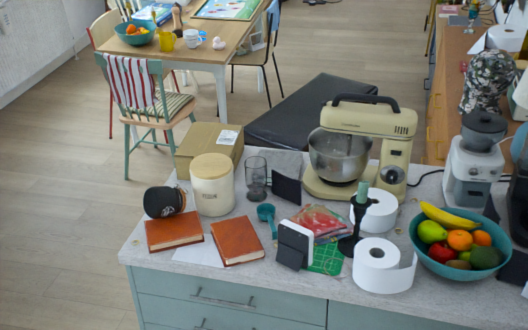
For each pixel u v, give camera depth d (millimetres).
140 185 3341
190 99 3313
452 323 1402
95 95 4367
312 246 1445
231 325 1654
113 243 2916
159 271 1588
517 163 1619
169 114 3105
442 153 2288
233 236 1547
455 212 1530
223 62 3053
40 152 3690
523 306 1365
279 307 1546
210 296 1598
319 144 1801
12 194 3312
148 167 3500
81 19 5125
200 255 1536
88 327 2470
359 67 4644
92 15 5296
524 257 1477
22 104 4264
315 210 1647
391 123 1562
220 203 1643
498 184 1766
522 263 1461
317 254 1520
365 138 1746
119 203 3200
